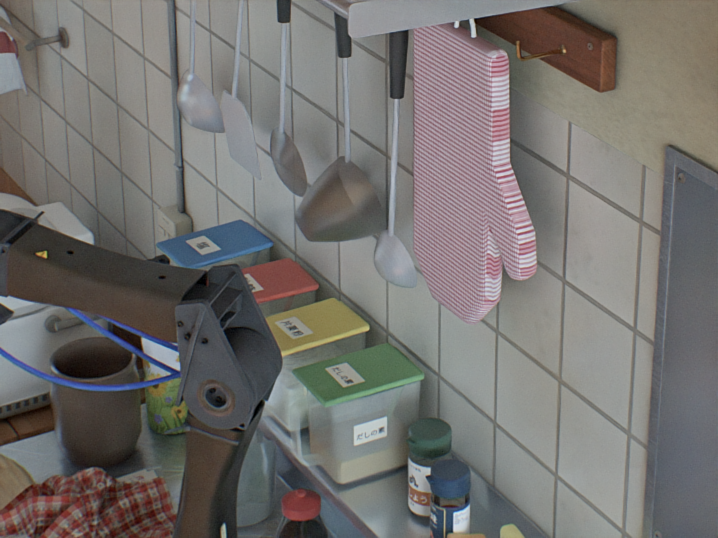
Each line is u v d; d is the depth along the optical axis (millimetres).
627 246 1536
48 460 2258
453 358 1833
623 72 1491
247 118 2012
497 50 1575
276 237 2138
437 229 1704
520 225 1592
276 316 1964
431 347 1868
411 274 1779
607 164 1537
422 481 1796
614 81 1501
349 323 1952
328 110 1957
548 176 1618
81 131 2642
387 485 1867
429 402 1896
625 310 1558
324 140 1980
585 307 1609
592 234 1577
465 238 1663
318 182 1873
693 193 1439
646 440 1570
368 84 1869
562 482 1702
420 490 1801
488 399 1789
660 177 1477
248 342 1690
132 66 2419
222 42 2157
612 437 1615
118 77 2471
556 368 1671
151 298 1655
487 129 1594
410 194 1840
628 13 1469
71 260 1689
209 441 1697
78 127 2650
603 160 1541
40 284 1687
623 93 1497
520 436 1751
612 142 1524
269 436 1971
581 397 1645
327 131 1970
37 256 1684
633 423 1582
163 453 2272
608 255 1563
